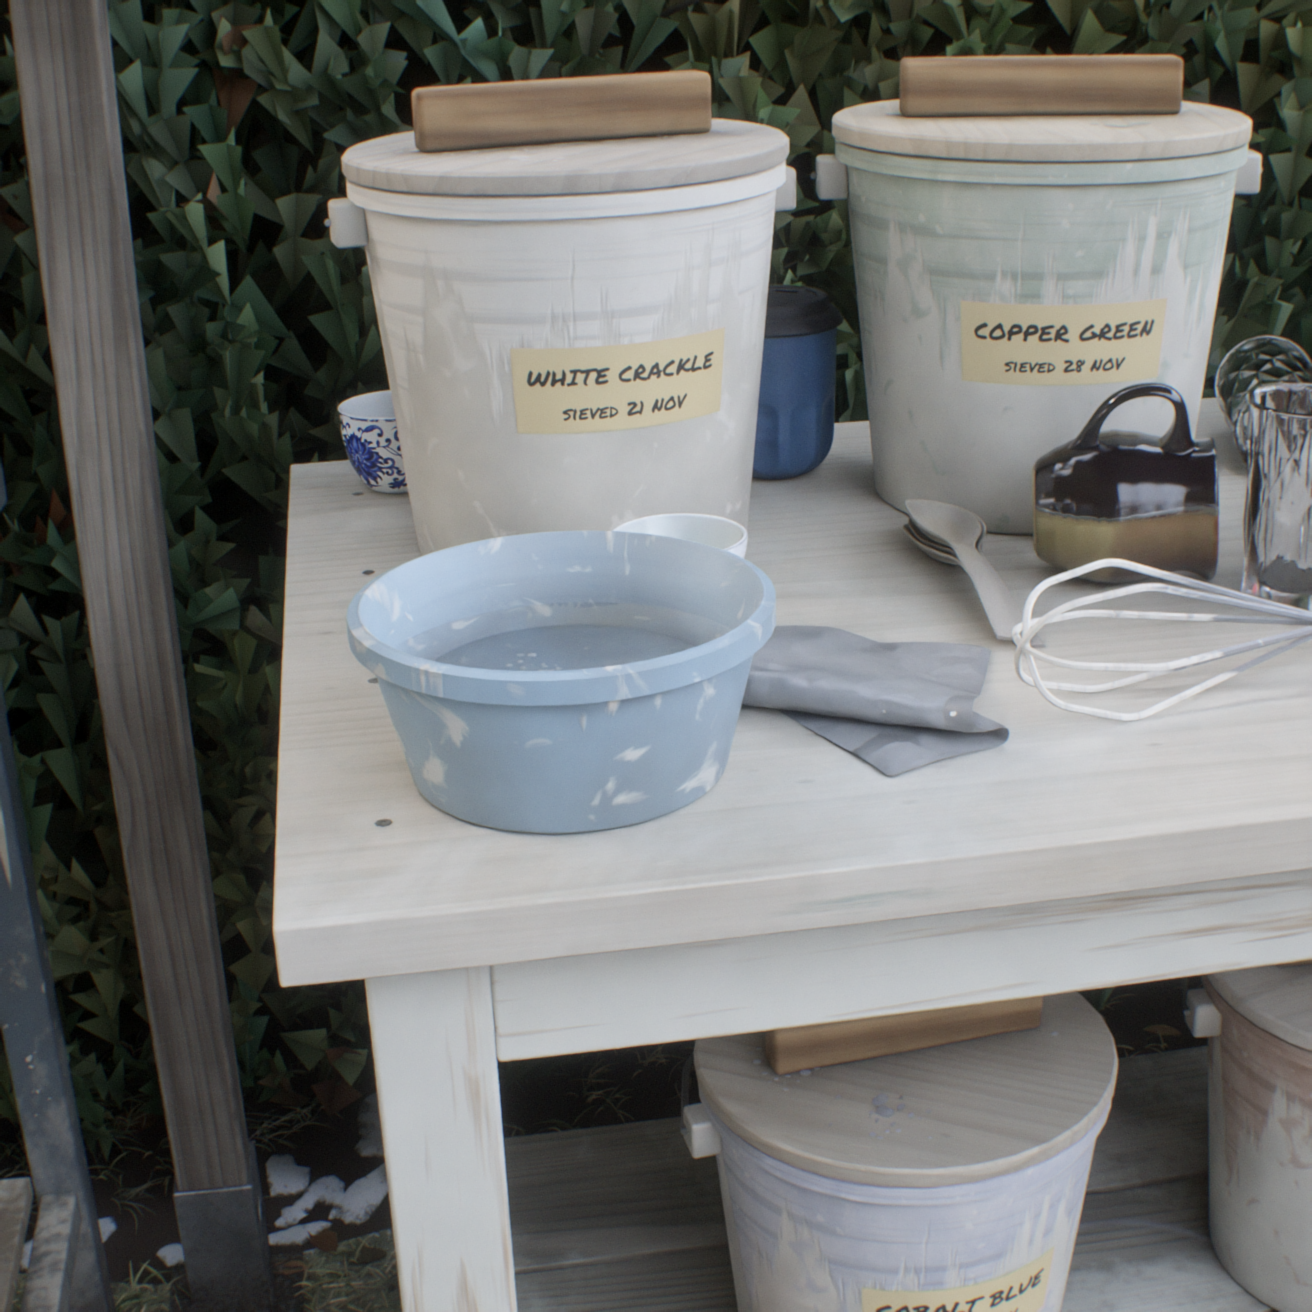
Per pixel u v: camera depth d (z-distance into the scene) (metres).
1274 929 0.931
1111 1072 1.192
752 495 1.327
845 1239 1.149
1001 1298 1.176
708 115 1.168
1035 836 0.851
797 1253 1.176
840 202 1.614
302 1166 1.899
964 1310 1.169
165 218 1.532
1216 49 1.661
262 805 1.730
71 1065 1.783
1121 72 1.210
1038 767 0.916
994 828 0.860
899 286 1.205
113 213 1.329
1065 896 0.854
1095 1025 1.241
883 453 1.282
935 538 1.159
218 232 1.544
